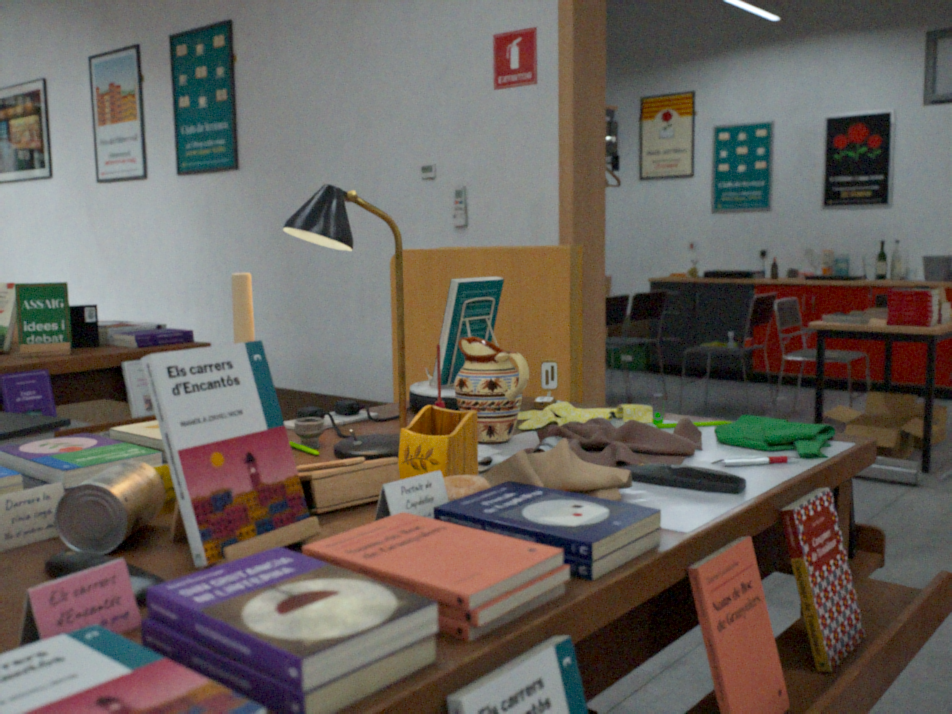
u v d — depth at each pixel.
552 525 0.984
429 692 0.728
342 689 0.680
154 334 3.108
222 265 4.993
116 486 1.035
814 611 1.234
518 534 0.984
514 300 2.905
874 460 1.554
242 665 0.699
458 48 3.817
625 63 8.695
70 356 2.857
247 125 4.733
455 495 1.175
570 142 3.508
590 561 0.929
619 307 6.444
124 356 2.953
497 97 3.718
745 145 8.034
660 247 8.669
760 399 6.987
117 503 1.021
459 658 0.762
